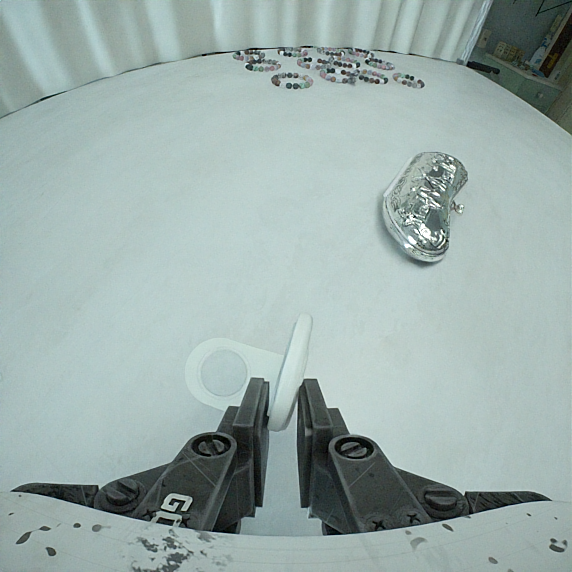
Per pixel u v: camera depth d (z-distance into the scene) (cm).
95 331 14.3
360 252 18.3
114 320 14.7
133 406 12.3
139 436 11.6
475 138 30.8
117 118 28.5
